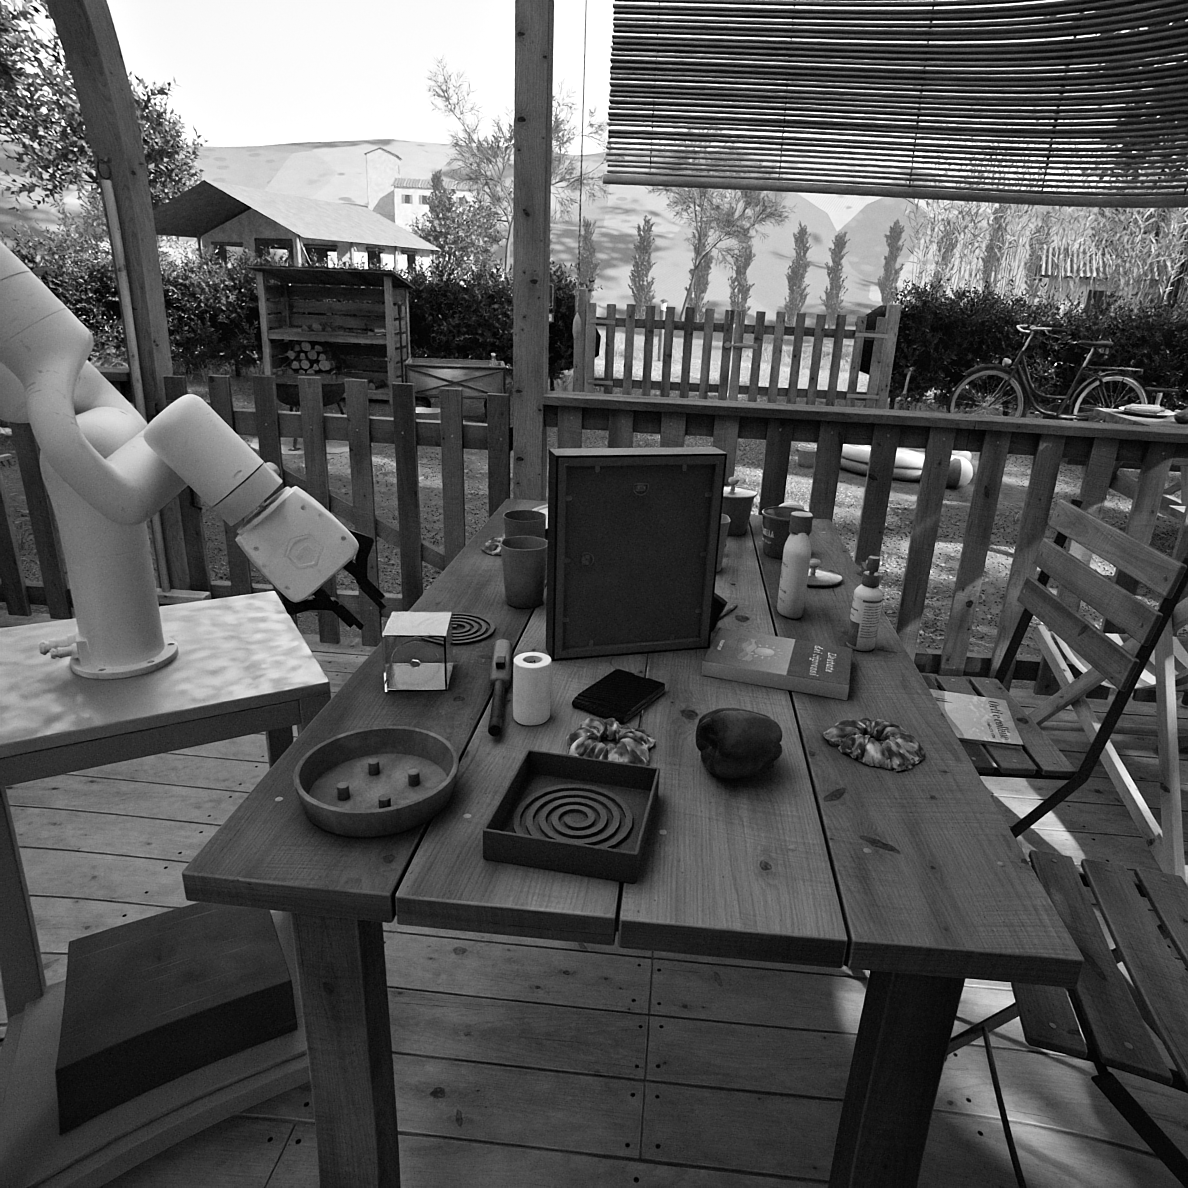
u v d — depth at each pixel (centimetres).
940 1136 131.9
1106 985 102.7
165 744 97.9
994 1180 126.7
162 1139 114.5
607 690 104.3
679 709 103.2
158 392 255.8
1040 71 209.4
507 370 939.1
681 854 77.1
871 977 86.5
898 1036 81.8
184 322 949.4
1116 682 142.3
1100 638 149.5
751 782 88.8
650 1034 147.7
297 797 82.8
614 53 215.5
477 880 72.6
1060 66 210.3
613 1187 122.0
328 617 277.7
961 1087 140.1
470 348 943.5
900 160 217.0
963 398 899.2
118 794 206.2
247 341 933.7
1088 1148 132.9
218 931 132.1
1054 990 101.5
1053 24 206.9
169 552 273.6
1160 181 214.0
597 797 83.6
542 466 253.7
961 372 900.5
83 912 168.7
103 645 103.5
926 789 89.1
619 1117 132.4
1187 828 213.2
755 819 82.7
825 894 72.9
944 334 893.9
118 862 183.0
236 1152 125.1
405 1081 136.6
